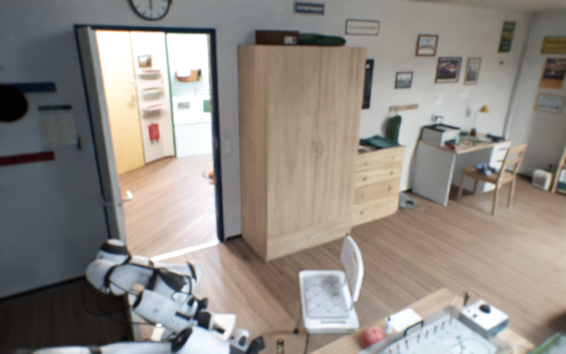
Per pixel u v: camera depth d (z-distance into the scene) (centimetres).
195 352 92.6
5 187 264.2
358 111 338.5
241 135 341.6
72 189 286.9
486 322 153.1
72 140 276.6
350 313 211.7
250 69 303.8
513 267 339.3
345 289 232.4
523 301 295.3
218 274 321.5
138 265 137.0
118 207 211.3
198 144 707.0
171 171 563.7
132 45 528.7
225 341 100.7
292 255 351.8
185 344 92.2
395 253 358.0
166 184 514.1
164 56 574.7
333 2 356.2
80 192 290.6
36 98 257.6
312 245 366.4
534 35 526.7
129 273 136.0
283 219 331.2
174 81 876.4
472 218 431.8
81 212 295.4
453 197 489.0
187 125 856.0
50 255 293.3
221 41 311.9
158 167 579.8
